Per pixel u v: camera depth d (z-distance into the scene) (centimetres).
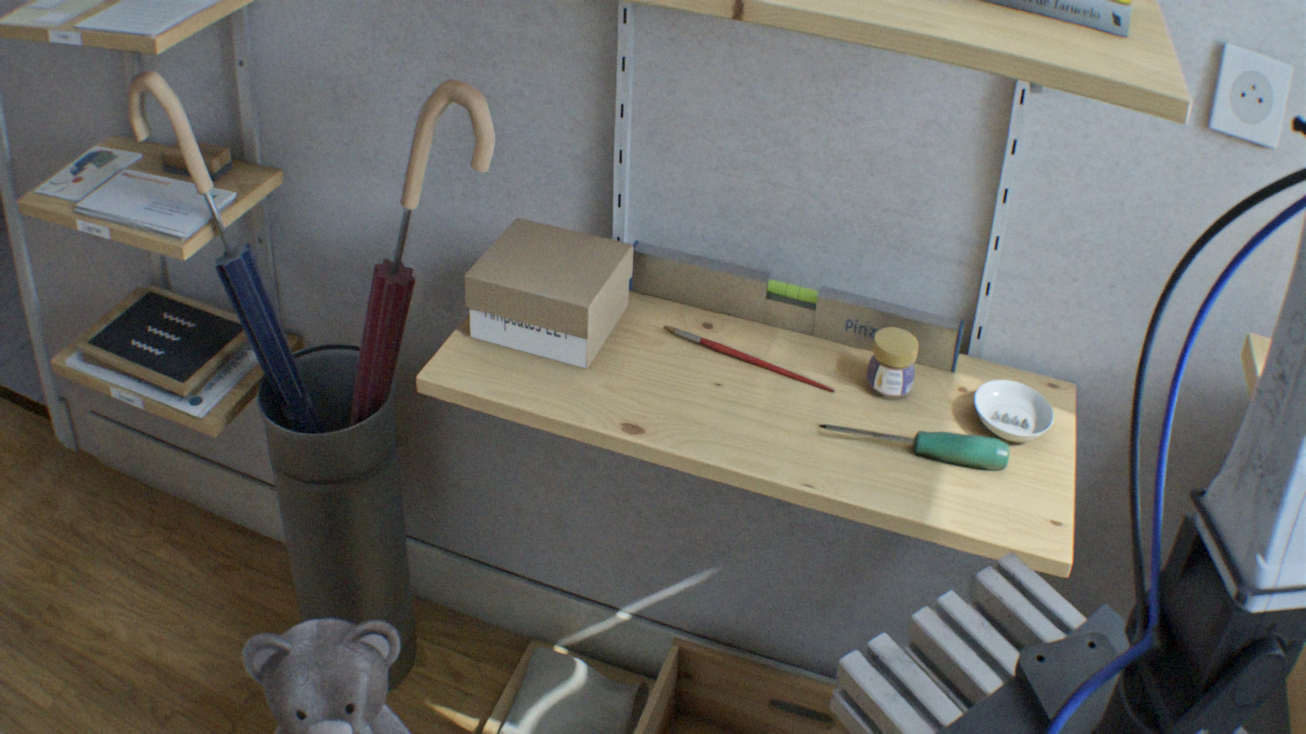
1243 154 101.3
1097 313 115.5
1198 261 108.3
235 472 181.3
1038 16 86.7
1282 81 95.4
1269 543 43.3
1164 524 123.5
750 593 151.7
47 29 121.4
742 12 84.6
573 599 163.4
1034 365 121.2
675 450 106.9
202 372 146.9
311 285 155.6
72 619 164.9
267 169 146.1
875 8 84.1
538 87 128.3
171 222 131.7
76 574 173.1
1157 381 116.1
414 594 176.4
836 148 118.5
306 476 137.8
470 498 163.1
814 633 150.9
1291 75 95.5
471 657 167.2
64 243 173.8
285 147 146.0
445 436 159.2
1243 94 97.8
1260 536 43.5
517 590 166.7
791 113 118.6
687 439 108.3
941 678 65.9
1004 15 85.9
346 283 153.0
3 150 168.3
